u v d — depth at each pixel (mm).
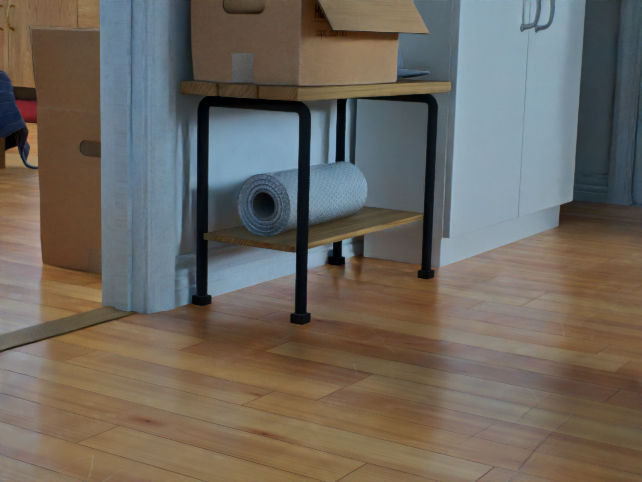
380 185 2618
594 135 3710
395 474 1350
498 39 2641
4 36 6220
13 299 2173
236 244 2301
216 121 2208
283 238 2107
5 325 1981
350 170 2313
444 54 2485
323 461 1386
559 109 3032
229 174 2264
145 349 1855
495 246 2846
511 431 1510
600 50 3662
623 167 3661
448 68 2485
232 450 1414
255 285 2351
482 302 2253
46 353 1816
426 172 2426
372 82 2161
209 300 2173
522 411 1594
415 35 2518
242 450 1415
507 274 2531
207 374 1727
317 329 2011
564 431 1516
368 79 2146
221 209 2255
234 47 2010
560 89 3021
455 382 1720
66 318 2029
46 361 1773
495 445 1456
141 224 2060
